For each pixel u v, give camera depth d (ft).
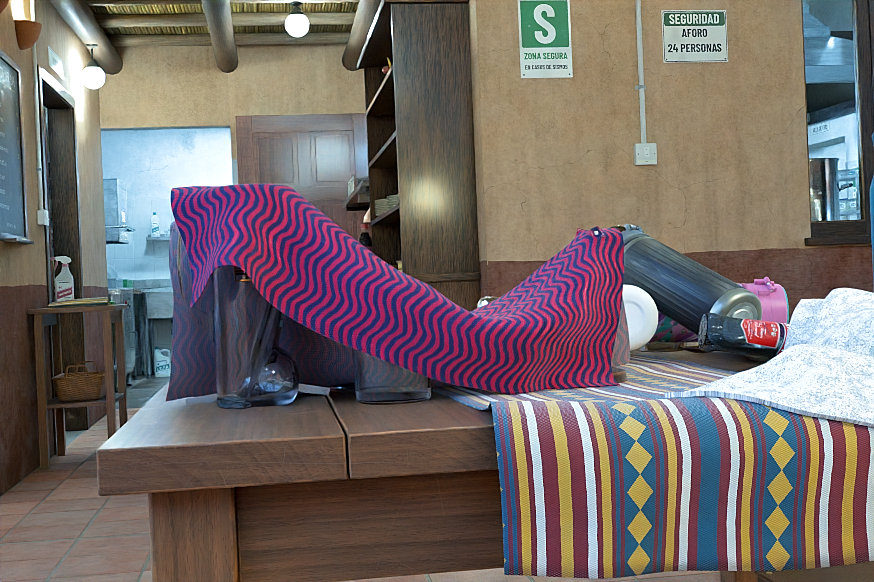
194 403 3.501
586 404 2.754
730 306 3.985
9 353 17.360
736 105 14.594
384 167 18.502
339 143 28.486
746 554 2.672
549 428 2.649
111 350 18.939
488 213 14.114
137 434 2.790
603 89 14.333
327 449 2.624
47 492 16.587
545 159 14.222
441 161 14.522
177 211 3.313
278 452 2.607
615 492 2.614
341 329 3.206
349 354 3.499
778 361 2.909
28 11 19.945
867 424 2.721
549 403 2.752
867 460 2.704
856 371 2.866
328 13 26.113
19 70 18.594
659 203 14.441
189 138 39.915
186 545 2.673
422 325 3.195
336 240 3.265
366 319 3.199
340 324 3.207
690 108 14.502
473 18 14.290
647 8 14.419
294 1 24.020
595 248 3.493
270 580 2.763
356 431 2.669
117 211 33.163
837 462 2.692
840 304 3.420
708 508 2.664
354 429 2.707
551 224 14.233
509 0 14.155
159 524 2.663
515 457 2.613
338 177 28.482
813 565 2.699
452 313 3.211
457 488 2.831
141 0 23.543
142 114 28.337
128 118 28.287
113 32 27.413
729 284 4.059
